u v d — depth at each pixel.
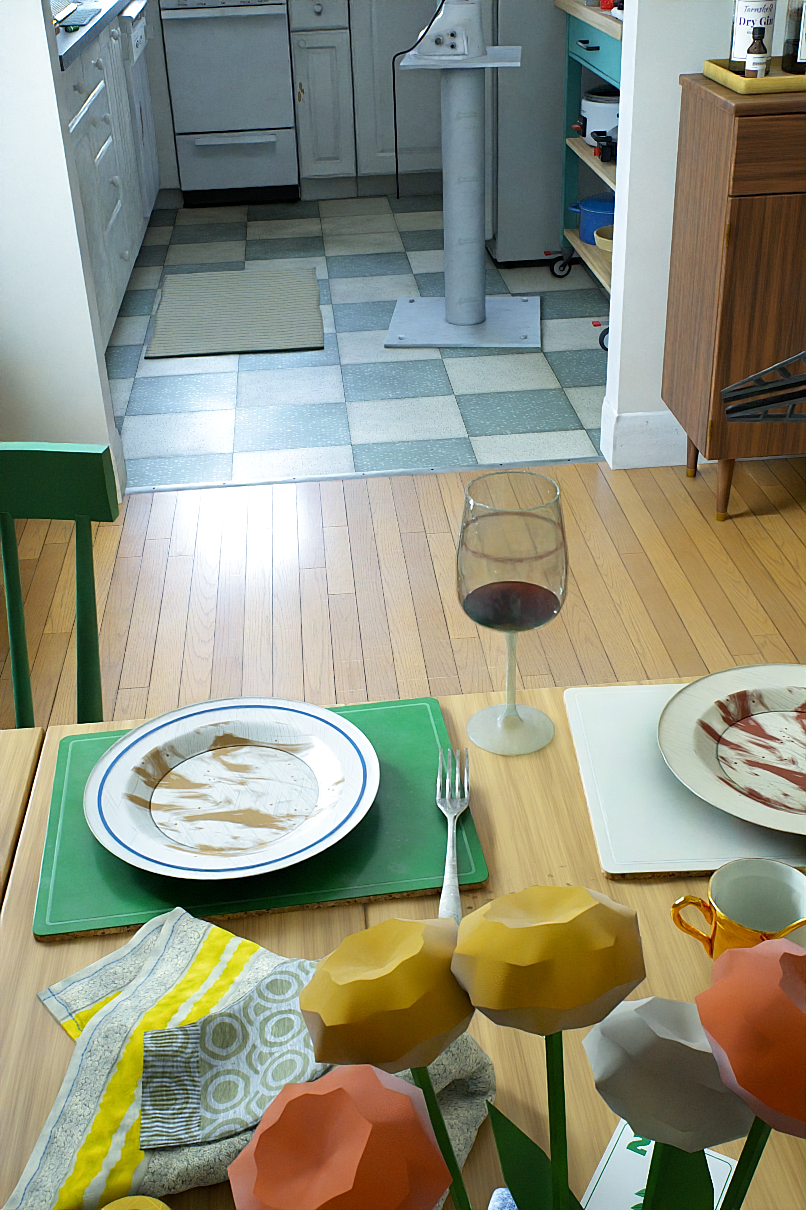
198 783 0.929
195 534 2.975
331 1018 0.303
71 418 3.026
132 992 0.756
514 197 4.607
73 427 3.037
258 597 2.713
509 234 4.669
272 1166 0.266
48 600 2.733
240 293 4.576
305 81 5.484
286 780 0.929
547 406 3.573
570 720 0.992
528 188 4.595
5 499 1.233
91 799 0.896
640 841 0.870
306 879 0.849
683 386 2.917
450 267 4.090
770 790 0.900
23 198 2.778
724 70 2.586
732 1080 0.265
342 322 4.271
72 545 2.949
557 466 3.228
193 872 0.829
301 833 0.863
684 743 0.931
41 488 1.222
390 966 0.309
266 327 4.237
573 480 3.154
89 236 3.617
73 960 0.802
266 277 4.732
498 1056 0.727
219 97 5.456
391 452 3.339
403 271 4.759
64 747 0.985
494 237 4.756
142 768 0.933
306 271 4.773
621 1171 0.660
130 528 3.013
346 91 5.517
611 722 0.988
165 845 0.860
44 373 2.968
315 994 0.313
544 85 4.431
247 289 4.615
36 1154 0.674
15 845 0.905
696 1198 0.358
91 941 0.816
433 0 5.373
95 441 3.059
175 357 4.031
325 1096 0.272
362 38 5.421
